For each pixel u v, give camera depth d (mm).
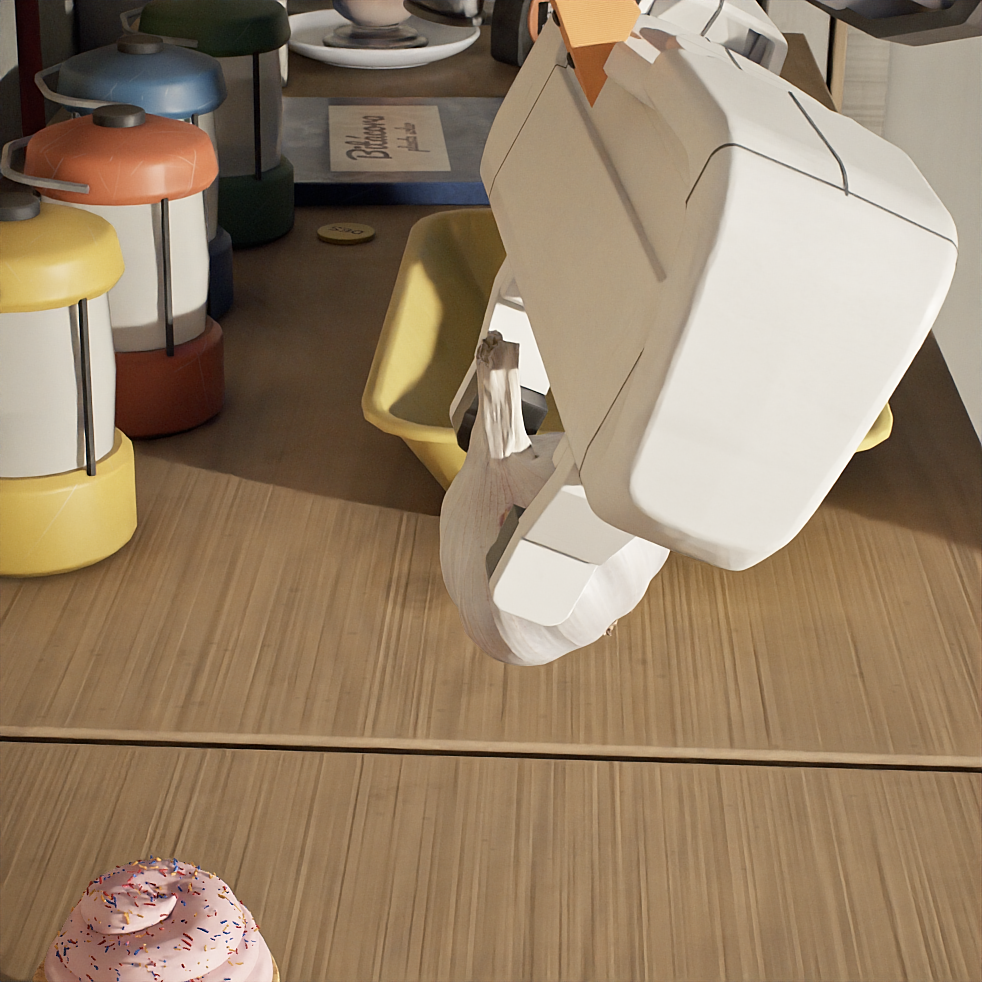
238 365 1096
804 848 710
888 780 748
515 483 516
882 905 681
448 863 698
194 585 873
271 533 919
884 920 674
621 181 482
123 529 894
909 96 2016
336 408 1046
